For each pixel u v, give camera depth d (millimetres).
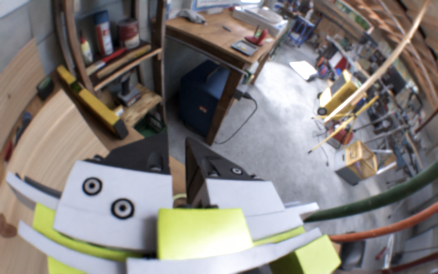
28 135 65
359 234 647
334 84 2012
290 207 97
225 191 67
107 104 675
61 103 98
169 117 1350
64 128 102
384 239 1300
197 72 1034
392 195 312
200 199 70
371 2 2114
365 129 2684
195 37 637
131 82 827
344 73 1828
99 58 464
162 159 76
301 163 1543
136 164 61
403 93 6557
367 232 599
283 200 1255
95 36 420
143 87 872
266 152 1476
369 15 3289
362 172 1528
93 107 250
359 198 1556
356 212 446
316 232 67
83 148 140
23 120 150
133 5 466
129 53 483
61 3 135
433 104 2346
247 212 63
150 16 627
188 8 774
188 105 1136
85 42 359
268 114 1780
